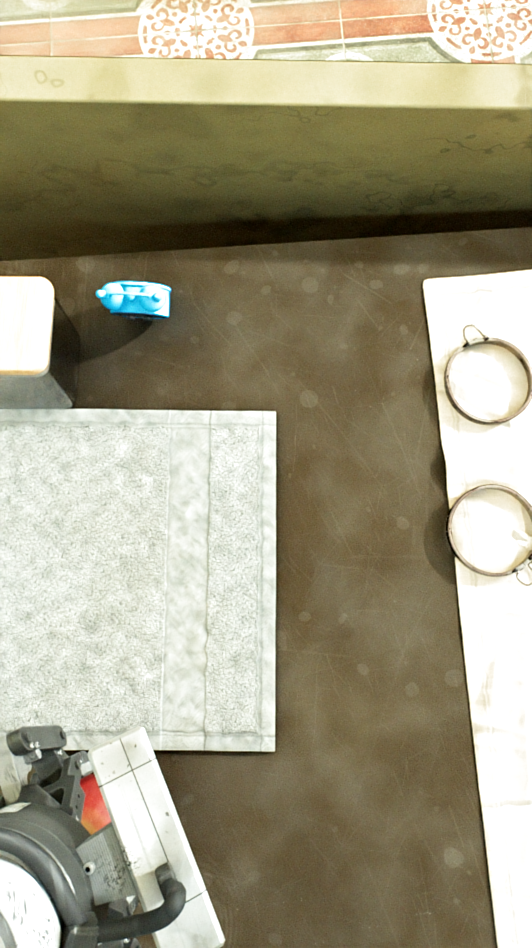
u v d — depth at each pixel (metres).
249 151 0.517
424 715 0.475
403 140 0.497
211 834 0.464
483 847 0.461
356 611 0.487
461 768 0.470
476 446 0.503
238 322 0.521
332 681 0.479
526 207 0.605
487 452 0.500
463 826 0.464
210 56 1.626
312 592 0.489
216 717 0.472
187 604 0.483
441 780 0.468
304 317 0.522
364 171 0.545
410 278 0.526
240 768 0.470
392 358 0.516
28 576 0.487
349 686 0.479
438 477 0.502
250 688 0.475
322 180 0.562
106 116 0.474
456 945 0.452
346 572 0.491
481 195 0.583
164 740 0.469
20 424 0.505
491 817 0.463
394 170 0.542
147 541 0.491
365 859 0.461
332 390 0.513
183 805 0.467
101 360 0.517
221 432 0.503
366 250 0.530
